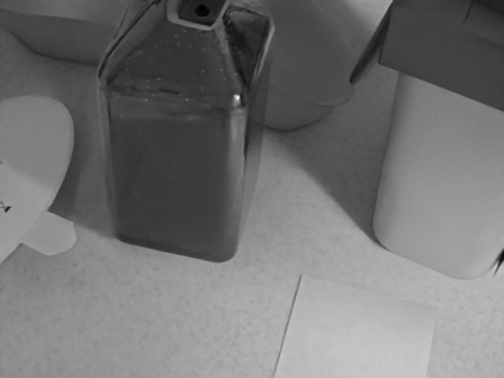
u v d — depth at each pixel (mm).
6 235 466
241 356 457
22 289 471
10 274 476
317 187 527
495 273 479
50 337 455
